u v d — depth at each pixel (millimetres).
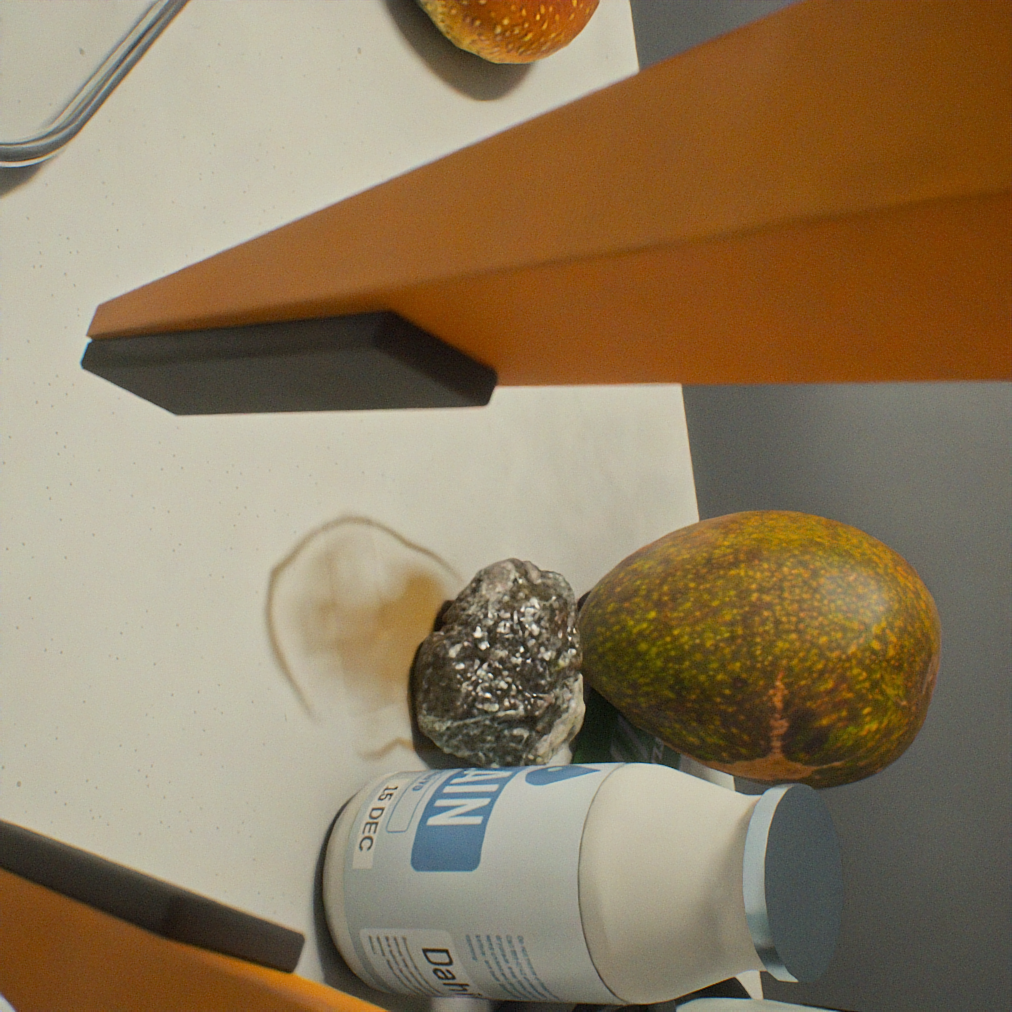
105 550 344
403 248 86
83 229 349
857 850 605
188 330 103
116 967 79
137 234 361
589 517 501
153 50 371
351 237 90
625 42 552
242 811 368
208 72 385
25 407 331
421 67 455
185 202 375
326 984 384
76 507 339
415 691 420
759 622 455
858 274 67
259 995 70
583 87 526
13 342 330
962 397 576
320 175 415
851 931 608
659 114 74
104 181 355
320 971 383
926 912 594
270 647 381
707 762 476
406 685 419
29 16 343
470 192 83
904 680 465
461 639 417
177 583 360
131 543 350
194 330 102
